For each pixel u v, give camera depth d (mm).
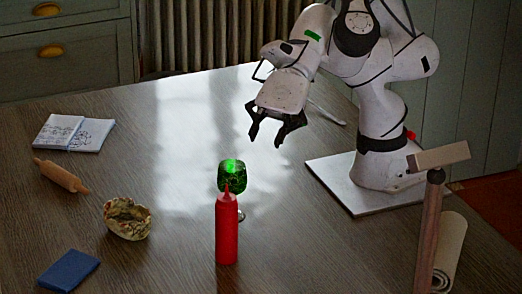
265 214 2519
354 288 2256
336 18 2169
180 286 2277
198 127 2912
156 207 2557
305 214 2514
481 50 3653
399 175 2565
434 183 1460
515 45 3688
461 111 3767
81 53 3610
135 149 2812
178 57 4360
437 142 3808
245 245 2407
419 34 2431
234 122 2933
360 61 2210
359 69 2260
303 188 2618
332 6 2351
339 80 3530
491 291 2236
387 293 2238
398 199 2541
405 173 2587
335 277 2292
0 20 3447
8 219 2527
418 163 1424
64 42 3567
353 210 2503
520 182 3938
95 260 2346
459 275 2288
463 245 2386
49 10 3455
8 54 3518
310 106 3007
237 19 4303
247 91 3101
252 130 2157
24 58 3546
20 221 2518
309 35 2223
